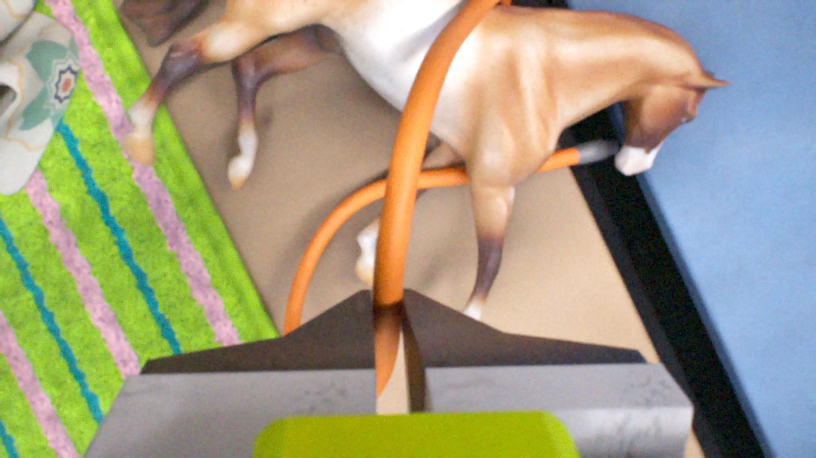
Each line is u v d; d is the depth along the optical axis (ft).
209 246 0.994
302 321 1.003
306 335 0.401
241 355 0.361
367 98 0.949
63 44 0.952
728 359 0.937
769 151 0.889
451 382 0.325
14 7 0.928
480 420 0.237
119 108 0.985
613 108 0.914
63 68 0.947
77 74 0.982
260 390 0.317
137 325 1.025
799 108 0.877
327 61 0.949
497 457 0.219
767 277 0.909
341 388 0.319
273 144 0.975
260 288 1.005
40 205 1.021
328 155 0.966
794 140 0.883
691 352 2.243
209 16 0.963
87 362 1.044
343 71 0.948
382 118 0.949
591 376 0.331
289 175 0.977
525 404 0.309
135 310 1.023
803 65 0.870
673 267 2.216
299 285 0.934
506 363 0.355
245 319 1.001
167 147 0.983
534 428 0.233
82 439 1.062
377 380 0.562
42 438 1.071
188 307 1.011
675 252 0.950
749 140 0.890
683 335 2.239
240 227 0.997
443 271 0.966
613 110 0.916
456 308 0.970
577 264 0.940
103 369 1.042
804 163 0.885
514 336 0.397
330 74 0.951
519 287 0.954
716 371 2.240
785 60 0.872
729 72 0.883
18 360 1.059
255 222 0.993
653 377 0.330
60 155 1.007
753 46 0.875
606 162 2.202
